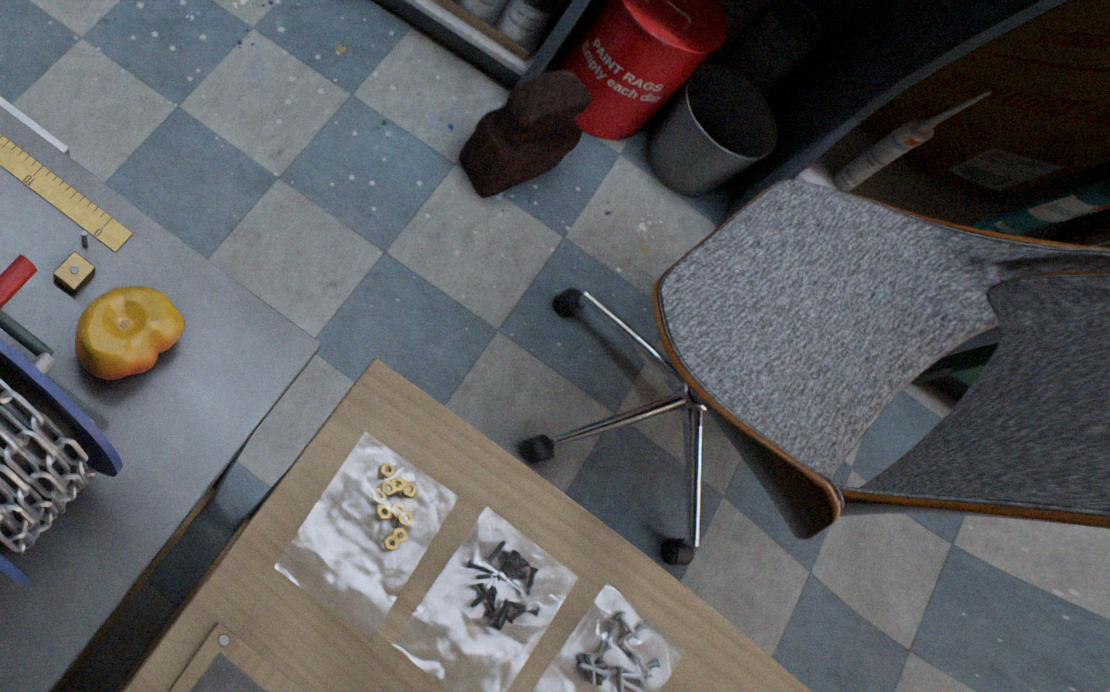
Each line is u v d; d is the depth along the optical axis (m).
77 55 2.011
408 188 1.941
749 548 1.701
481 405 1.774
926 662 1.633
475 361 1.806
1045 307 1.212
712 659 0.746
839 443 1.220
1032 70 1.499
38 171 0.931
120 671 1.558
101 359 0.796
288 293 1.835
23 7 2.049
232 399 0.857
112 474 0.727
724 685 0.738
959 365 1.740
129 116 1.963
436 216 1.920
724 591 1.667
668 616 0.758
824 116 1.618
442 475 0.792
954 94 1.562
